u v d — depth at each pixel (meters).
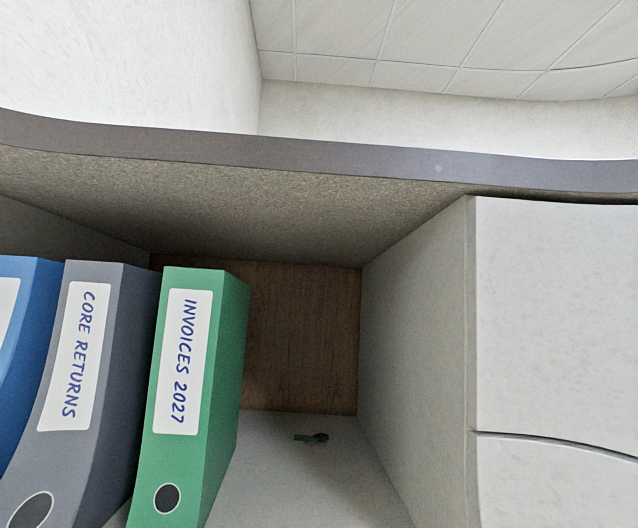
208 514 0.408
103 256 0.697
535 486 0.293
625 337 0.314
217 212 0.478
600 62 2.406
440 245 0.402
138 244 0.792
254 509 0.431
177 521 0.356
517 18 2.048
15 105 0.516
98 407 0.368
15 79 0.520
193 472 0.363
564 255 0.324
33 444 0.363
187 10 1.098
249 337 0.887
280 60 2.458
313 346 0.889
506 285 0.318
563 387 0.306
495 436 0.301
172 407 0.371
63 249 0.579
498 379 0.305
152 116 0.907
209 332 0.385
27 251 0.509
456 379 0.339
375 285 0.740
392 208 0.409
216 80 1.462
